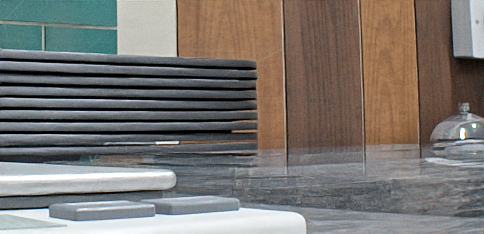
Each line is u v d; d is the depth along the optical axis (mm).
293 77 908
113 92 539
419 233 406
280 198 688
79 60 529
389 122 969
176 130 577
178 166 572
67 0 795
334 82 935
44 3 784
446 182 535
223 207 223
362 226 453
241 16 885
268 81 892
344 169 736
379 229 434
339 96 936
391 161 902
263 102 886
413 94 992
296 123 904
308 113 913
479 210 509
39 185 237
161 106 555
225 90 597
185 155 575
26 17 775
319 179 647
